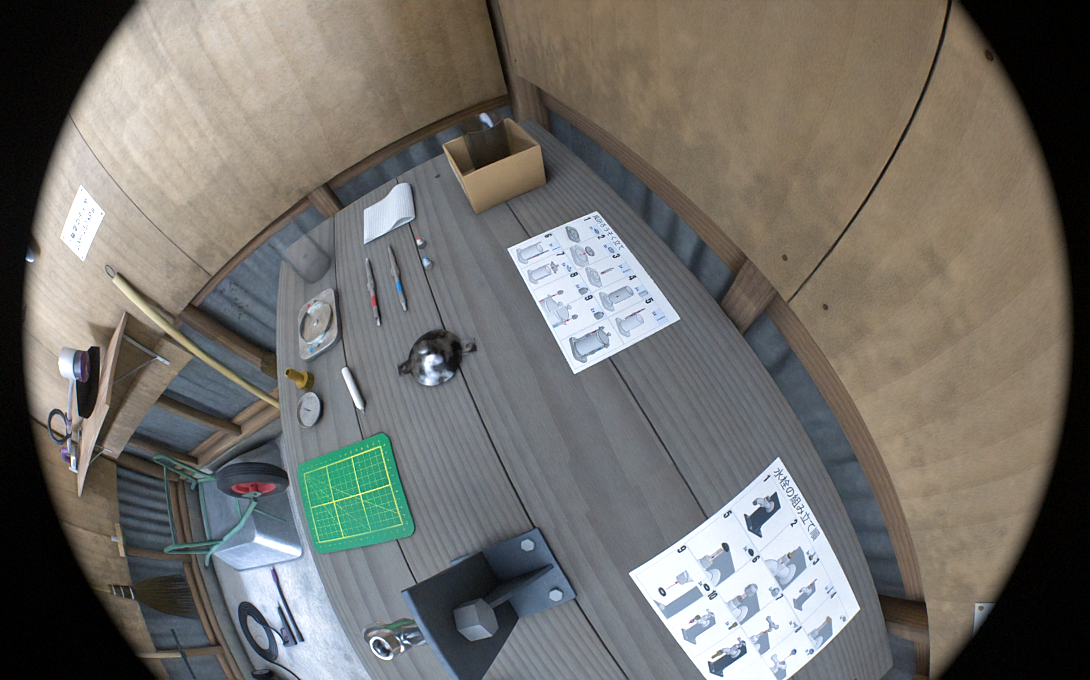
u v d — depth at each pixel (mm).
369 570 286
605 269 429
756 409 323
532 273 441
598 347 383
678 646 215
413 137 660
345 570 285
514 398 368
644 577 262
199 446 985
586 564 278
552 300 418
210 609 596
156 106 166
